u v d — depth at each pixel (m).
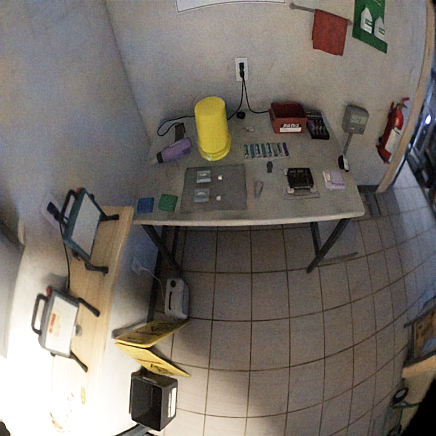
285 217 0.648
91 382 0.306
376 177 1.203
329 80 0.808
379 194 1.298
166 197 0.773
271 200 0.699
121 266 0.907
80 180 0.630
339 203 0.618
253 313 1.130
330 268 1.138
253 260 1.336
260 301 1.164
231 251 1.411
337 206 0.614
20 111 0.291
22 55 0.240
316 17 0.560
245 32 0.753
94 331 0.397
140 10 0.688
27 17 0.197
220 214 0.711
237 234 1.477
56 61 0.417
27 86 0.302
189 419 0.778
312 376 0.770
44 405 0.175
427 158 1.039
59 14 0.354
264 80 0.918
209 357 1.021
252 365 0.938
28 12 0.191
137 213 0.788
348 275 1.054
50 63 0.388
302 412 0.643
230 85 0.972
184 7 0.687
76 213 0.433
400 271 0.816
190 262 1.423
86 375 0.316
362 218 1.247
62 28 0.398
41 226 0.410
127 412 0.654
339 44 0.600
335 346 0.820
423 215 0.877
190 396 0.878
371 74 0.655
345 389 0.596
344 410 0.494
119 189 0.930
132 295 0.985
